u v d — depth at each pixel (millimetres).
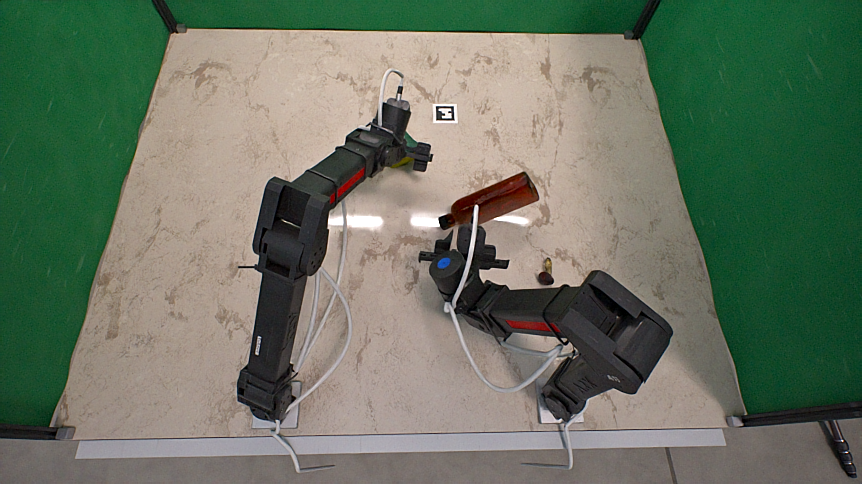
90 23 931
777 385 800
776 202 806
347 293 948
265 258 629
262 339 689
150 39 1139
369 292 950
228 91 1158
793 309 766
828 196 705
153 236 987
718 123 952
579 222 1035
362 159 727
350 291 950
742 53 885
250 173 1060
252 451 823
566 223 1033
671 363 910
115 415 837
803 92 744
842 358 680
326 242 654
